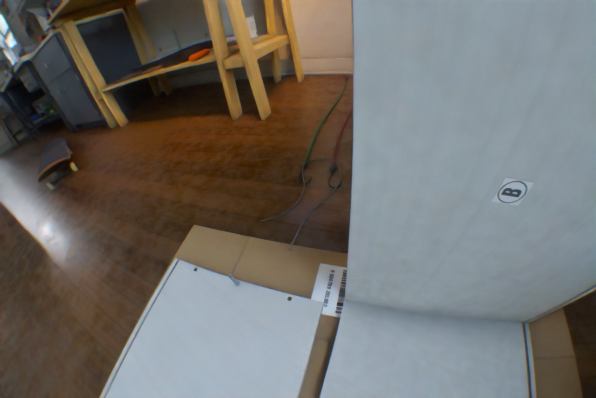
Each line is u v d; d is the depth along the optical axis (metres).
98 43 0.987
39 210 0.668
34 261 0.466
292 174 0.597
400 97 0.102
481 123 0.095
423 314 0.300
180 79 1.468
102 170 0.793
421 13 0.071
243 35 0.635
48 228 0.572
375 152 0.131
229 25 1.114
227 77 0.767
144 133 0.983
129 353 0.284
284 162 0.639
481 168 0.113
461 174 0.121
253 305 0.344
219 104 1.066
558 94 0.069
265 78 1.286
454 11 0.066
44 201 0.713
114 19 1.025
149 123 1.075
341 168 0.593
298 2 0.948
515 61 0.069
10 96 1.339
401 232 0.177
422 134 0.112
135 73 1.015
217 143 0.771
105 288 0.399
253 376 0.266
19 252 0.500
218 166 0.667
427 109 0.101
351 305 0.328
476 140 0.103
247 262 0.420
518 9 0.055
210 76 1.398
